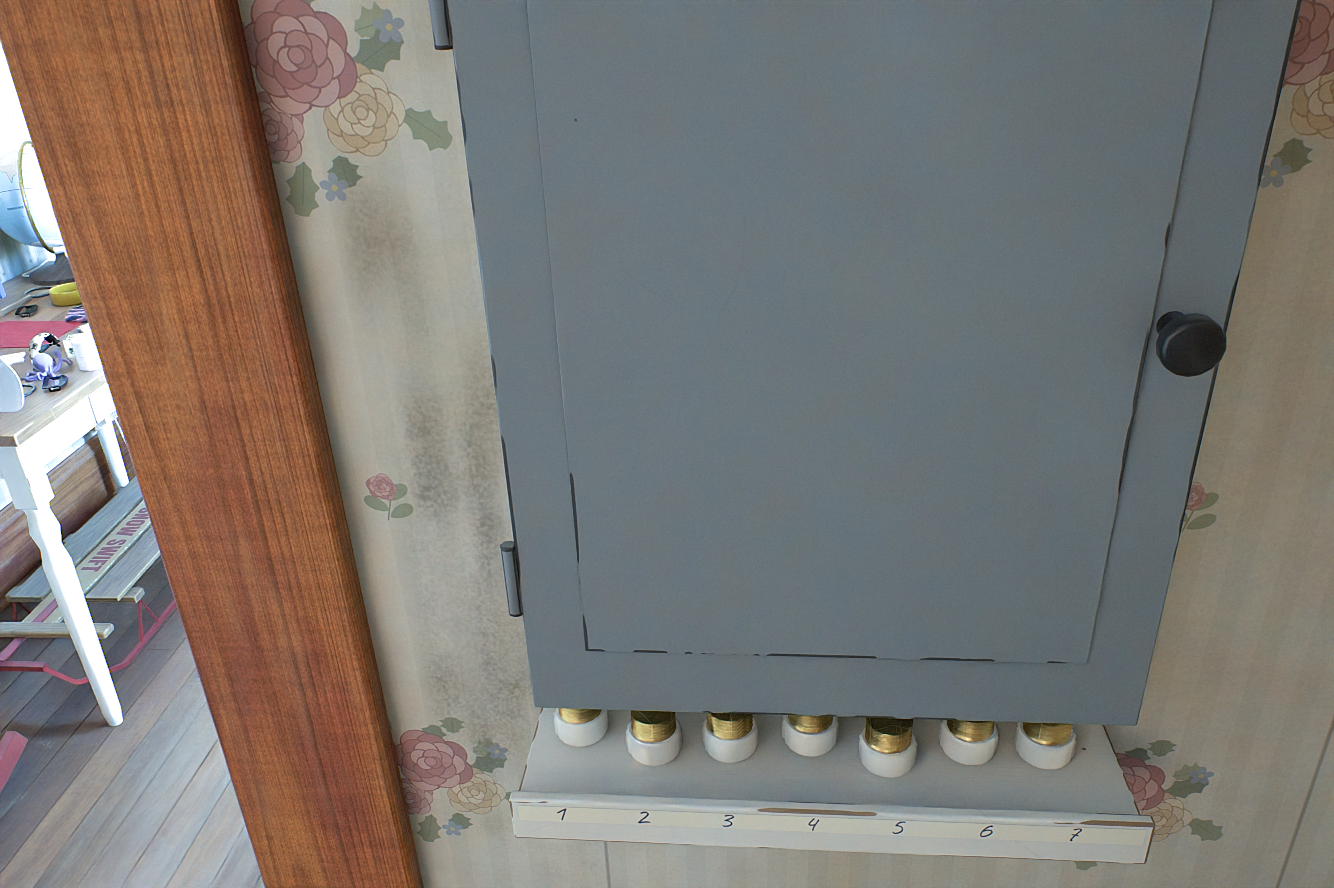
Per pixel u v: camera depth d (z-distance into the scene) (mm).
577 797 566
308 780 705
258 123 511
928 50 373
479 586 642
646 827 568
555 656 519
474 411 585
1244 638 613
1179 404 429
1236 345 531
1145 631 483
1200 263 402
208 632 651
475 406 584
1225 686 630
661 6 374
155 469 597
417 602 652
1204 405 429
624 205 408
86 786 2128
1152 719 646
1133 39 366
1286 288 515
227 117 499
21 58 494
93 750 2220
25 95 502
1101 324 415
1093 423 435
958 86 378
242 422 578
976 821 545
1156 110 376
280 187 534
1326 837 679
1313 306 518
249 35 500
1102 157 385
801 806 555
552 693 530
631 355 438
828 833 558
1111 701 503
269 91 512
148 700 2356
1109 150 384
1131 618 480
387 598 652
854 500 462
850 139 390
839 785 583
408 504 618
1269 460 559
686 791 583
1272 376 537
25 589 2521
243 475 594
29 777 2156
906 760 583
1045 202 394
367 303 560
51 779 2149
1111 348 419
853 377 434
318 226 542
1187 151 383
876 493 459
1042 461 445
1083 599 476
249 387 567
